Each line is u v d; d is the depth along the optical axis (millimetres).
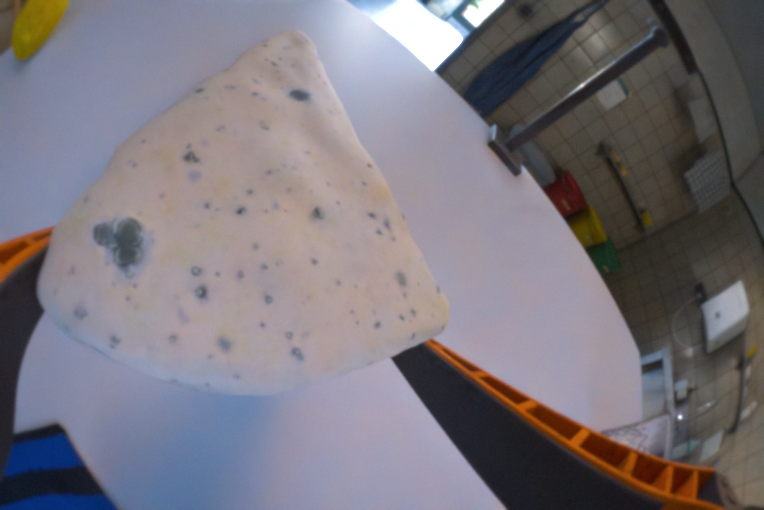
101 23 83
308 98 65
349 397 106
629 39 927
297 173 53
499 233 241
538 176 1398
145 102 99
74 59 69
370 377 115
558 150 1626
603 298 413
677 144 1140
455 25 5684
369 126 193
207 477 62
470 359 155
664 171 1310
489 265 208
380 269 55
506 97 1508
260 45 63
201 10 144
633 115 1221
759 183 523
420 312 57
